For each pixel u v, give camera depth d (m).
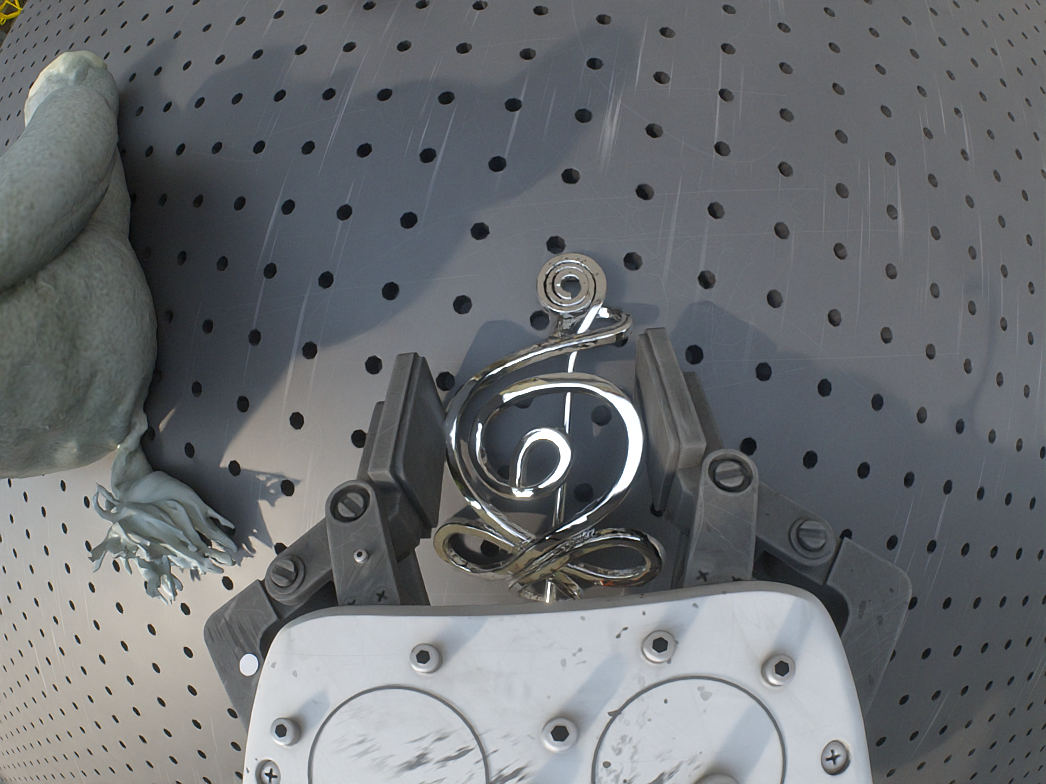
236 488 0.150
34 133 0.078
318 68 0.150
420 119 0.147
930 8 0.130
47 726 0.167
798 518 0.080
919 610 0.130
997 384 0.131
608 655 0.058
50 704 0.165
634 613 0.063
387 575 0.078
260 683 0.059
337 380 0.147
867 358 0.134
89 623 0.159
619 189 0.141
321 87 0.150
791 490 0.136
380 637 0.064
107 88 0.142
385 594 0.075
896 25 0.132
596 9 0.142
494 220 0.144
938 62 0.130
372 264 0.147
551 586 0.131
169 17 0.160
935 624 0.129
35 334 0.087
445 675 0.058
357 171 0.148
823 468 0.135
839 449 0.135
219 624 0.079
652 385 0.104
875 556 0.072
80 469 0.158
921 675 0.129
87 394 0.115
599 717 0.050
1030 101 0.124
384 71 0.148
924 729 0.127
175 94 0.157
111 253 0.122
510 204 0.144
